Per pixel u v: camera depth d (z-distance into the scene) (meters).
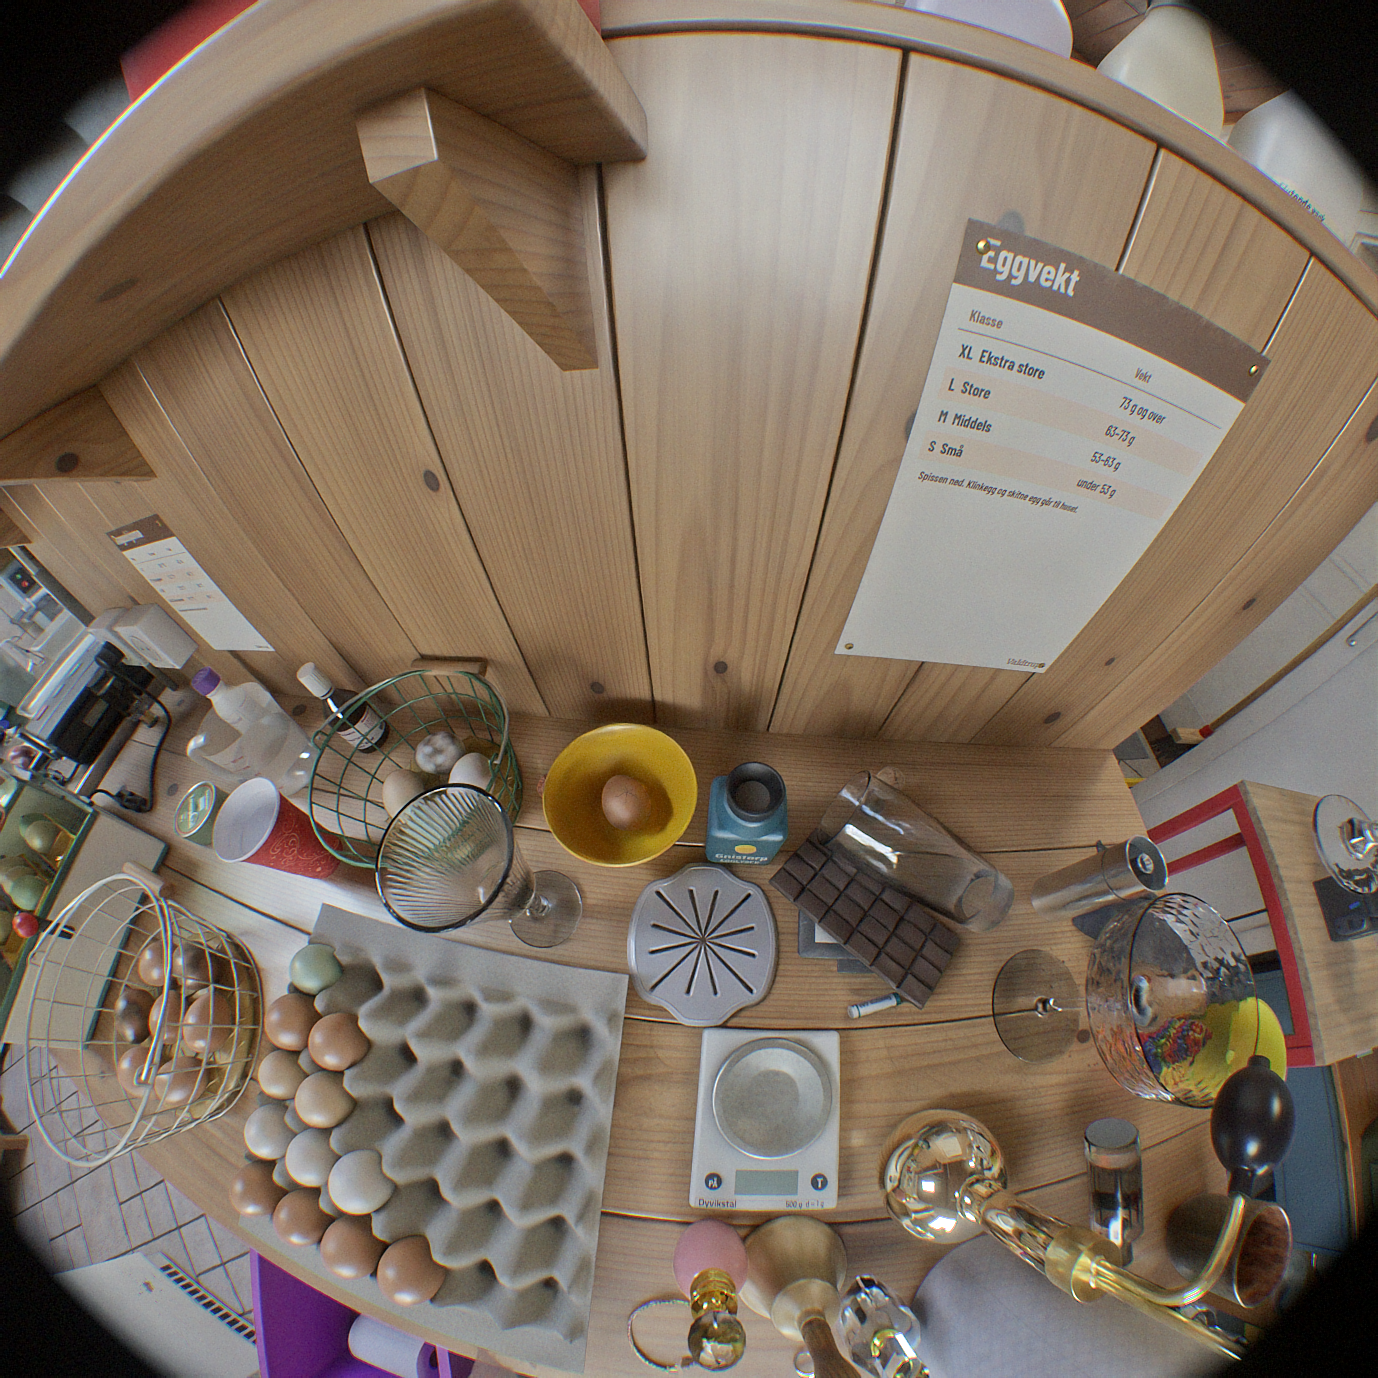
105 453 0.150
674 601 0.299
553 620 0.324
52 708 0.328
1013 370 0.146
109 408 0.141
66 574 0.275
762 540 0.251
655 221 0.120
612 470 0.220
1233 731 0.705
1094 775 0.387
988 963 0.284
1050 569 0.232
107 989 0.207
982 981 0.276
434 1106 0.206
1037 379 0.146
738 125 0.088
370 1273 0.118
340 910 0.290
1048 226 0.093
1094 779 0.383
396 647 0.366
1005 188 0.087
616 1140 0.220
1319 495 0.123
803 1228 0.173
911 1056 0.248
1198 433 0.135
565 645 0.347
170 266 0.057
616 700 0.408
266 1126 0.158
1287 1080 0.360
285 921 0.297
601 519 0.247
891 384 0.166
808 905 0.308
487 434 0.203
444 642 0.355
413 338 0.156
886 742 0.423
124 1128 0.136
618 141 0.080
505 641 0.349
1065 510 0.197
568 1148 0.202
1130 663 0.288
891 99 0.071
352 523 0.250
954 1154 0.161
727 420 0.193
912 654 0.316
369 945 0.275
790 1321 0.112
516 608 0.315
